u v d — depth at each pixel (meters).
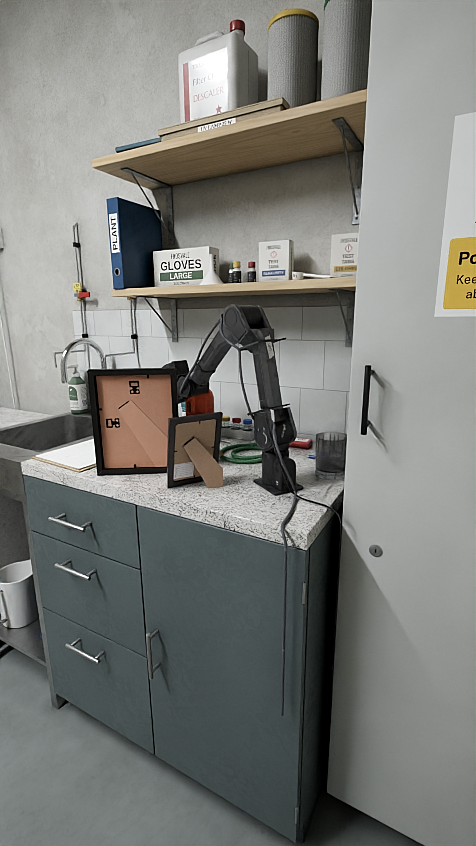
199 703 1.041
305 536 0.788
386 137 0.703
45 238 1.757
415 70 0.664
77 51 1.479
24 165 1.723
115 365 1.718
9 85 1.667
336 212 1.183
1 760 1.255
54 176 1.658
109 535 1.066
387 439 0.813
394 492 0.829
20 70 1.623
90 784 1.188
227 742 1.022
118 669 1.177
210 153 1.136
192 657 1.016
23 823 1.098
